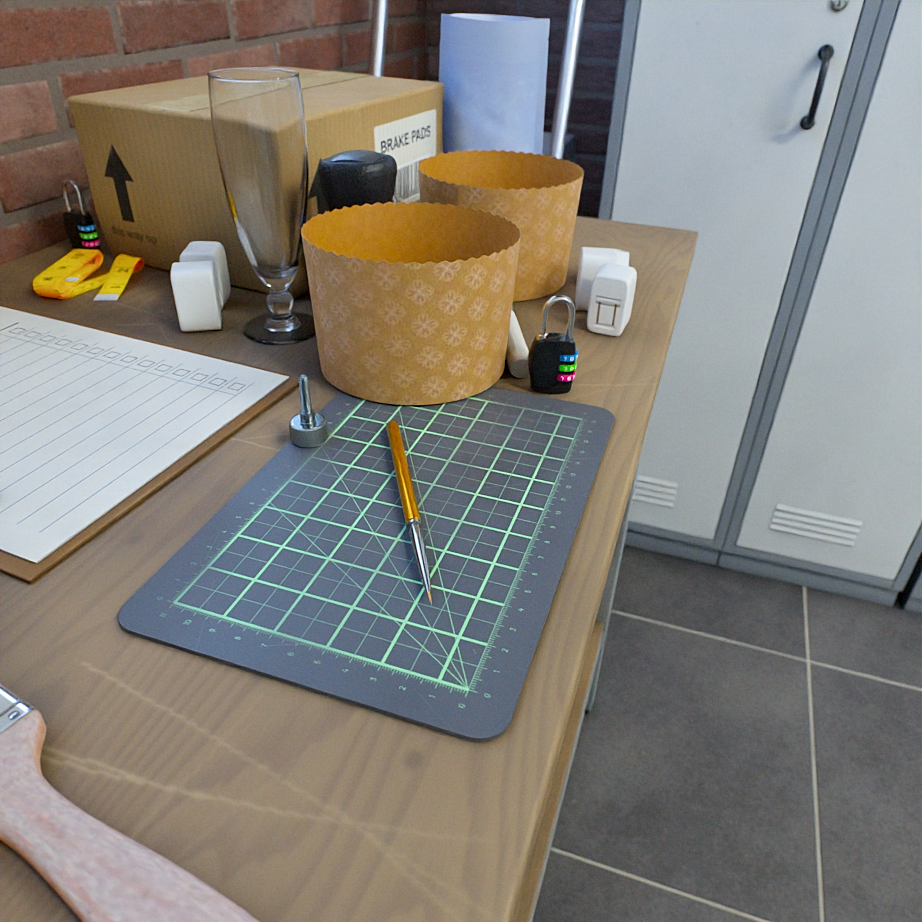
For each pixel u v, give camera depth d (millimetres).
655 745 1211
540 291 653
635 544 1615
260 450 446
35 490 400
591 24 1520
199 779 269
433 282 440
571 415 486
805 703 1288
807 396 1312
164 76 919
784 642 1404
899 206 1116
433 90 746
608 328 592
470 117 767
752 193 1172
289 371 531
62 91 788
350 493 409
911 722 1262
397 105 696
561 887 1021
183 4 925
